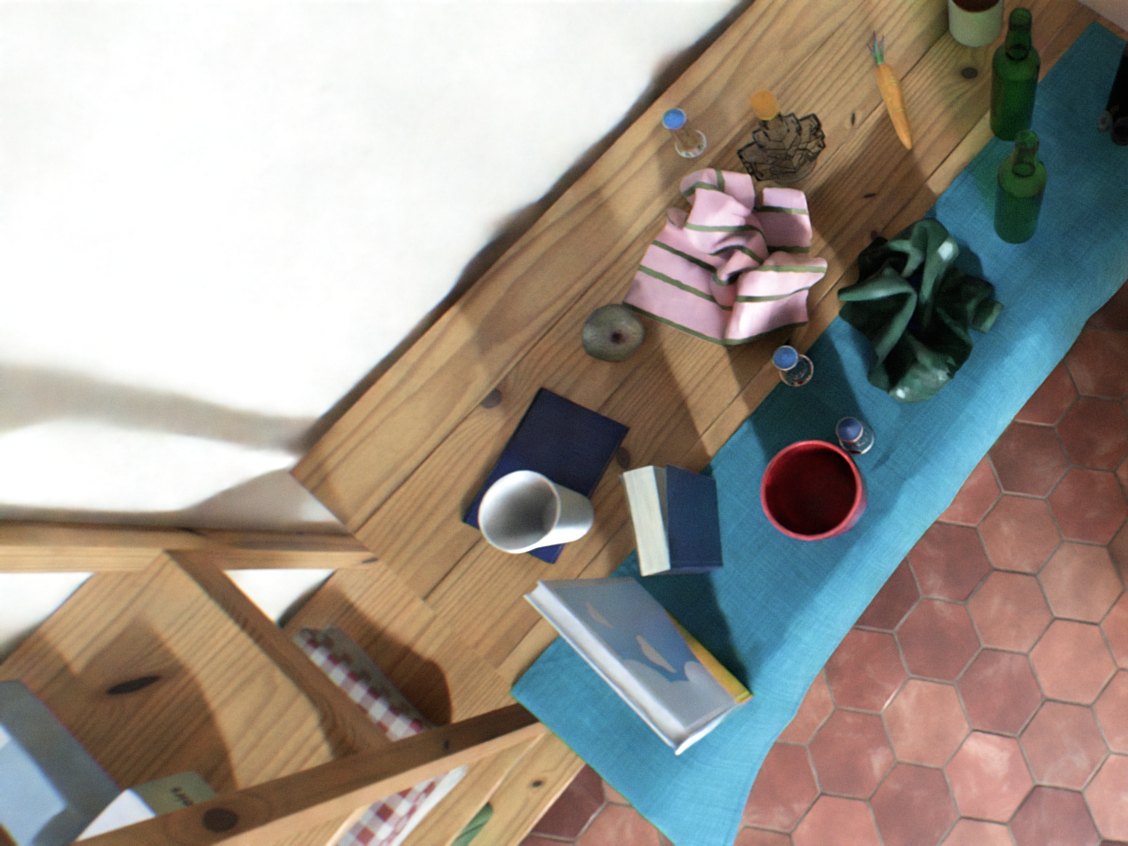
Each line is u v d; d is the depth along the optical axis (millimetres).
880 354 964
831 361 1031
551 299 1062
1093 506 1726
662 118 1050
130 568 888
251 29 699
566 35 975
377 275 971
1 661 887
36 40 591
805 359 1022
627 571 970
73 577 894
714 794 940
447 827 1158
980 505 1732
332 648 1182
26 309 694
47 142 634
